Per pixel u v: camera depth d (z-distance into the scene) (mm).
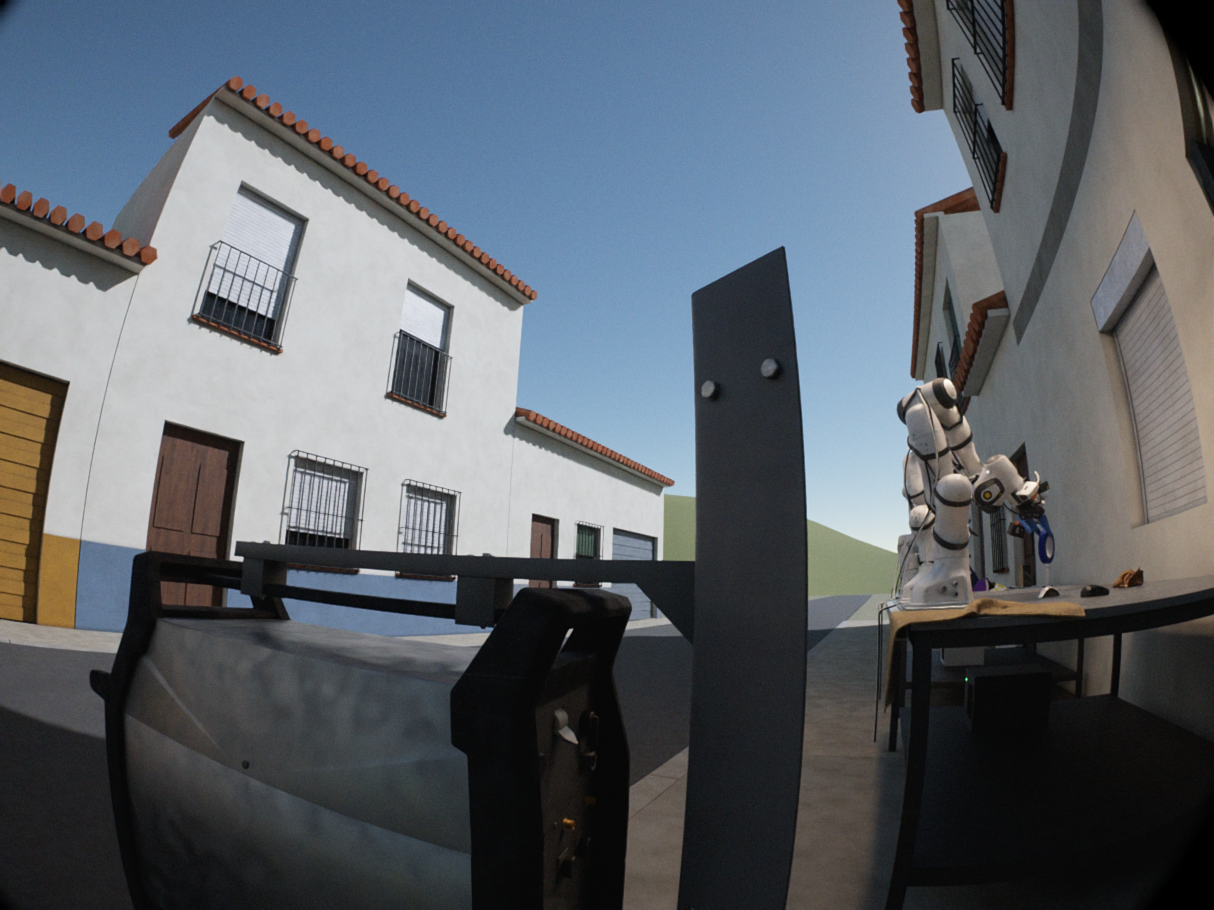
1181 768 761
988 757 1506
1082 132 1879
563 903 514
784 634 373
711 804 393
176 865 470
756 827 353
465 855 376
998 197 3791
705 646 434
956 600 1392
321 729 459
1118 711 1568
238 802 456
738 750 384
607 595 595
